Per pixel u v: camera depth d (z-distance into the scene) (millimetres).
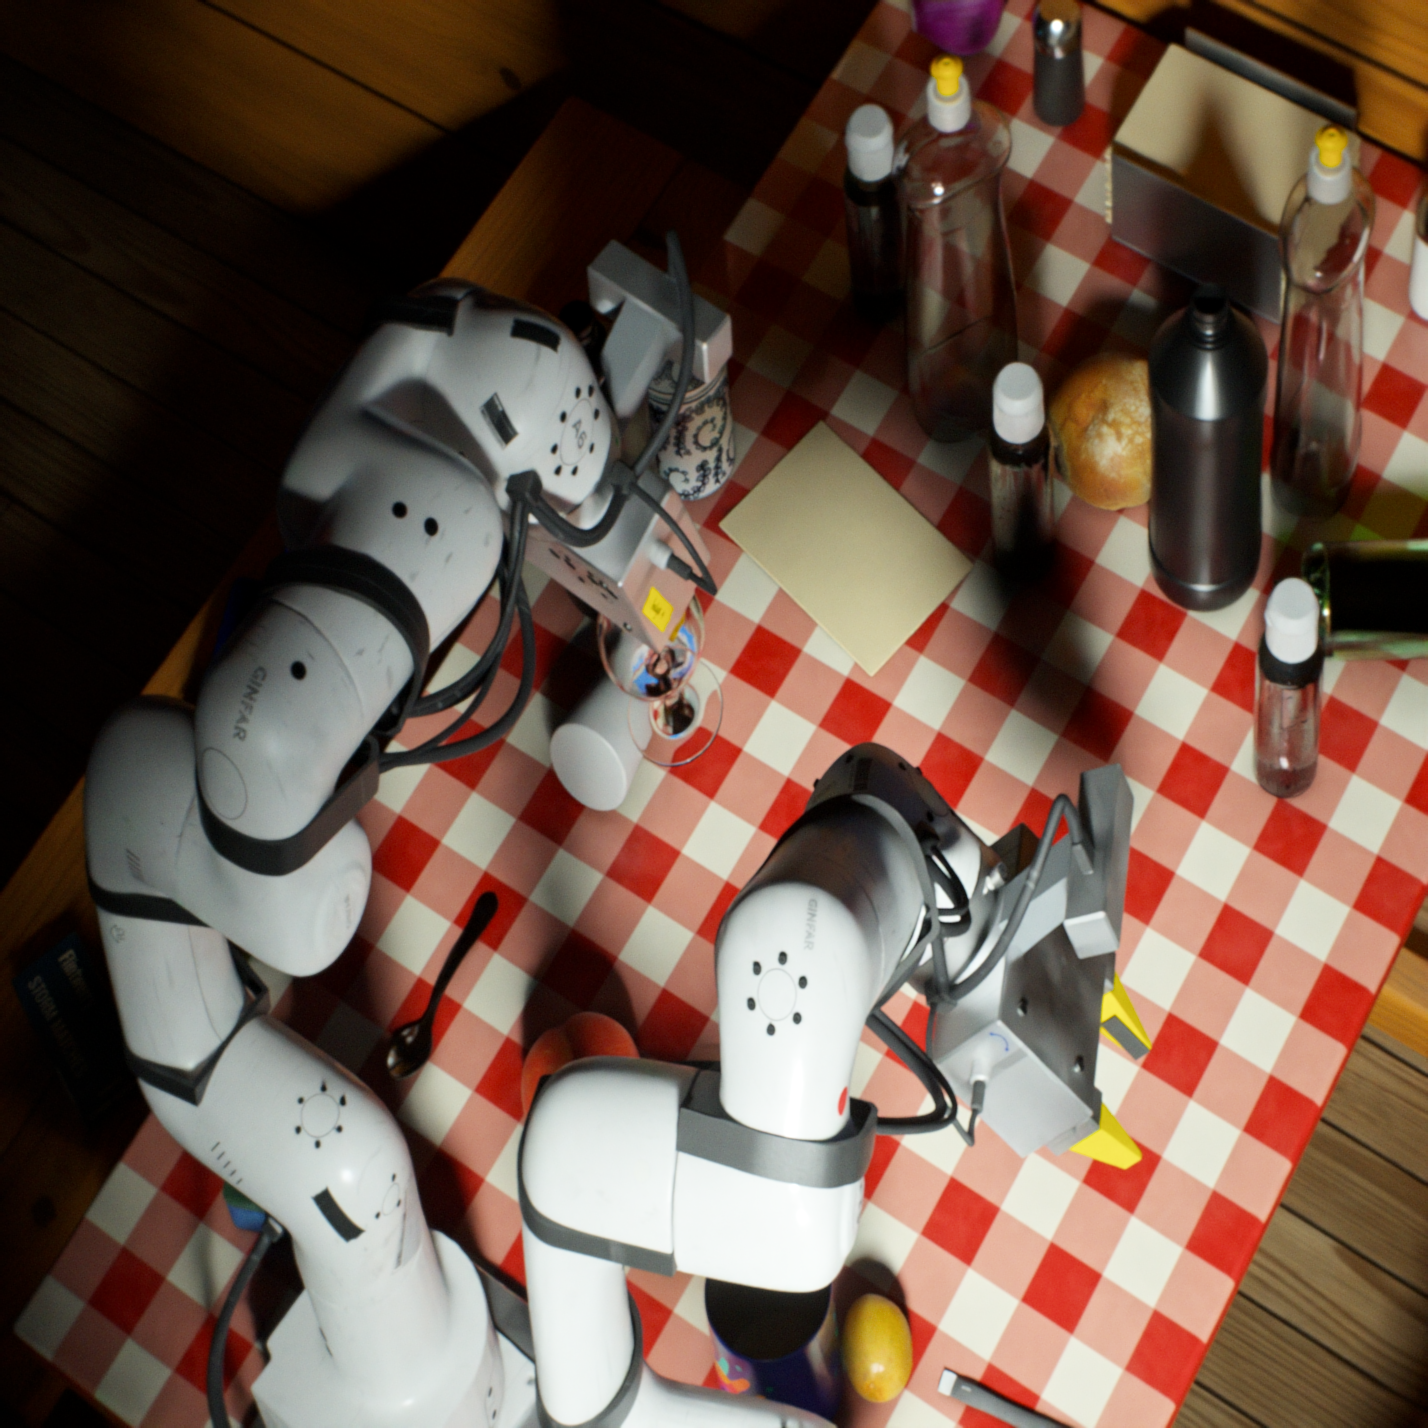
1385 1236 2868
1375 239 2415
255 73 3414
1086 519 2315
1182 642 2258
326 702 1580
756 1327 2033
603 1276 1590
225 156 3564
